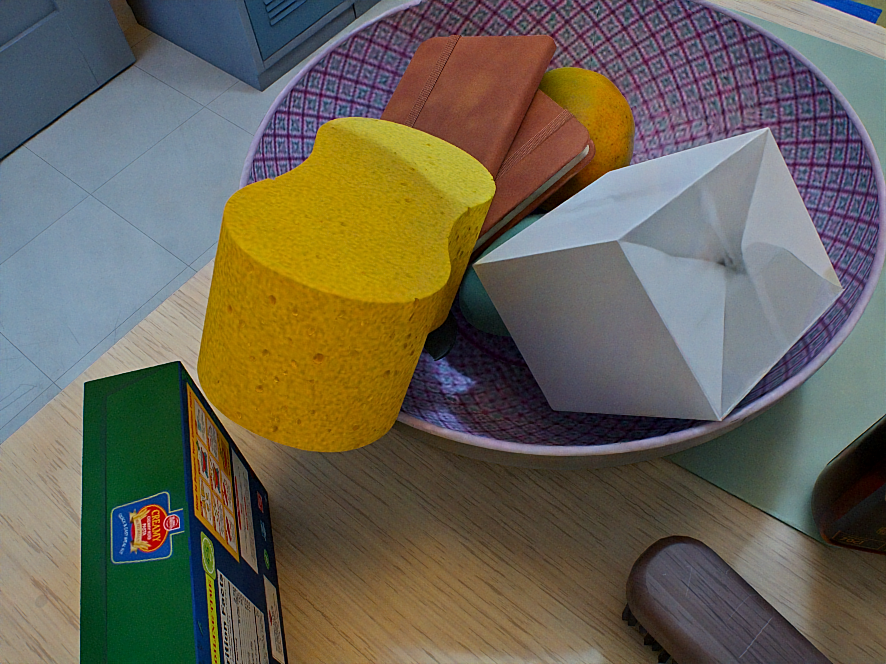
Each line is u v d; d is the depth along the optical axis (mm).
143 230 1515
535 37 419
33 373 1354
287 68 1730
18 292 1454
